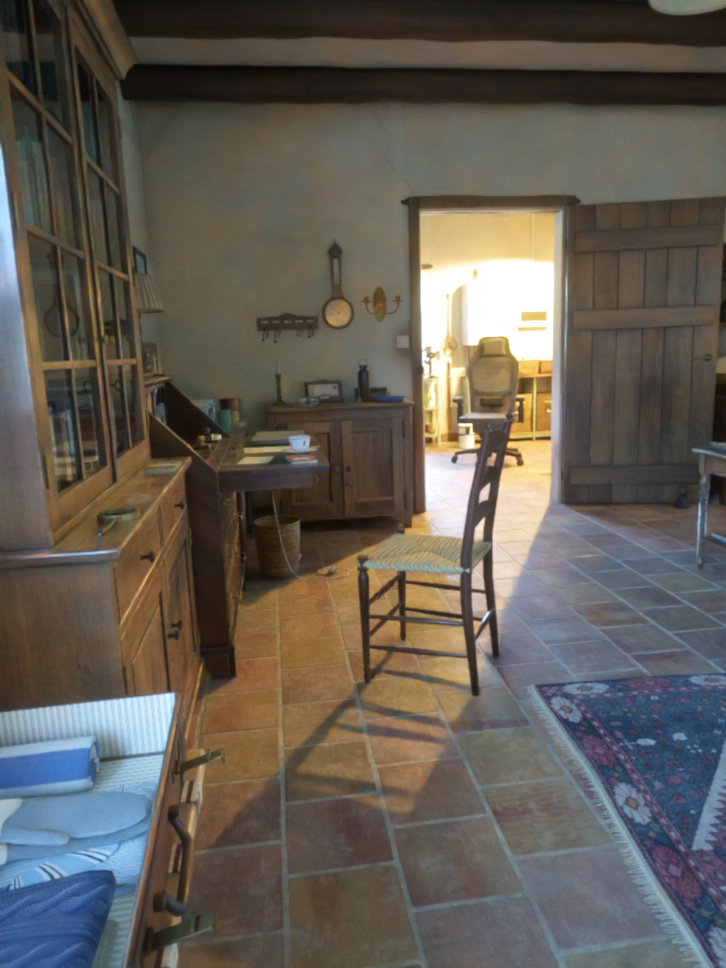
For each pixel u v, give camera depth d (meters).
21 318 1.170
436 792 1.840
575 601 3.161
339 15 3.103
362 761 1.991
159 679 1.683
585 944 1.359
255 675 2.549
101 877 0.772
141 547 1.543
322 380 4.680
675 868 1.536
